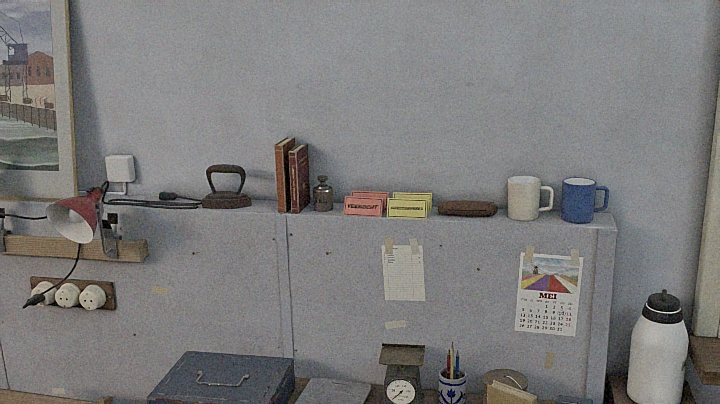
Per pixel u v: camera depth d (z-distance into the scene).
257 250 1.908
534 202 1.740
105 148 2.058
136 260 1.942
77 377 2.161
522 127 1.787
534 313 1.788
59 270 2.065
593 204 1.720
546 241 1.732
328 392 1.852
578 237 1.712
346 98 1.863
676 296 1.821
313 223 1.851
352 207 1.834
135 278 2.016
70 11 1.963
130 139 2.032
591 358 1.777
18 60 1.987
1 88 2.012
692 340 1.771
